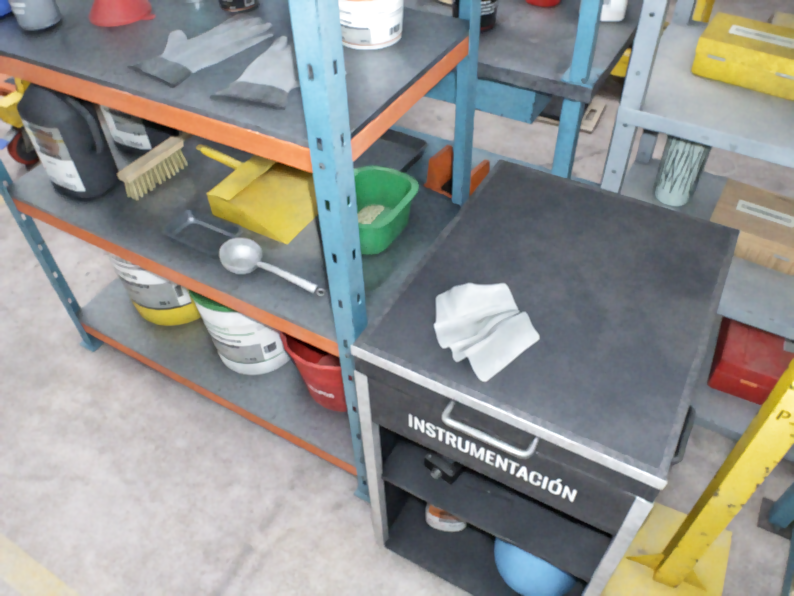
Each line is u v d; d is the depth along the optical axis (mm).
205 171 1490
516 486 931
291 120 874
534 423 809
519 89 1316
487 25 1278
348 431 1502
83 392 1744
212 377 1621
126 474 1567
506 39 1261
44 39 1097
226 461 1588
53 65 1023
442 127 2635
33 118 1297
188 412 1692
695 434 1605
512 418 821
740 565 1370
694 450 1573
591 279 985
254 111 894
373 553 1418
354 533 1452
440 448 972
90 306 1806
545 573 1189
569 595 1293
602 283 978
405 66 976
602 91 2818
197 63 992
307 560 1410
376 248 1255
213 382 1610
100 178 1414
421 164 2074
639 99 1088
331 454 1469
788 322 1227
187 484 1545
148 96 947
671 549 1262
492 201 1125
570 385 848
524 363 876
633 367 866
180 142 1461
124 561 1414
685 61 1228
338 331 1097
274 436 1635
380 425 1101
